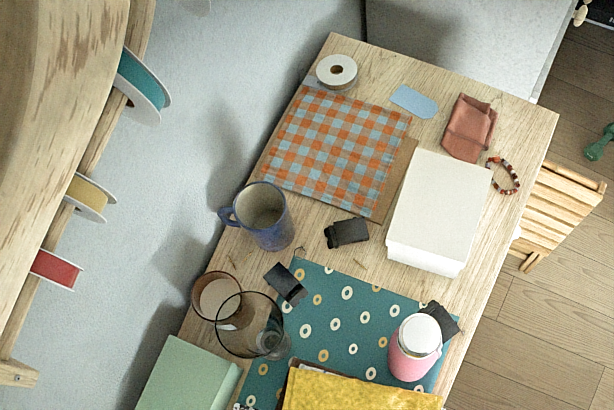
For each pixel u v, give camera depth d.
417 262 0.750
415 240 0.689
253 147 0.777
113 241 0.541
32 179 0.155
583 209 1.135
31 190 0.155
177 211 0.649
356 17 0.909
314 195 0.772
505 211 0.778
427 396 0.729
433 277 0.774
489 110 0.759
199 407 0.689
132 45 0.370
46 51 0.151
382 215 0.773
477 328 1.678
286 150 0.775
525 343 1.676
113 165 0.477
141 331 0.691
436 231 0.690
